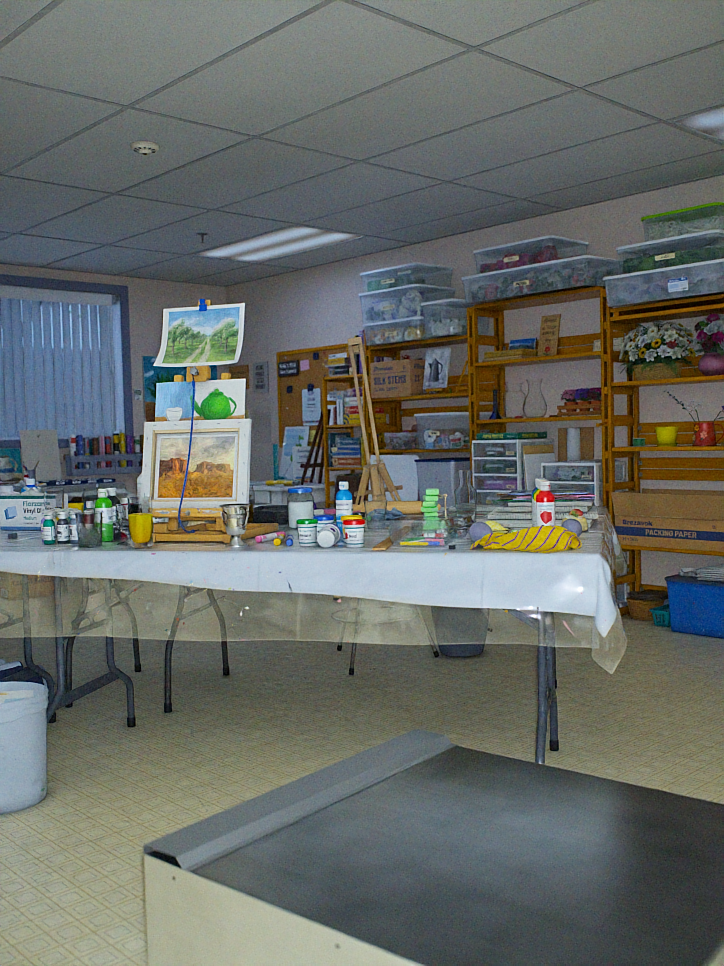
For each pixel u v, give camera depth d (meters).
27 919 2.112
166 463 2.996
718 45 3.283
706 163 4.765
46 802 2.796
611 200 5.460
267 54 3.255
